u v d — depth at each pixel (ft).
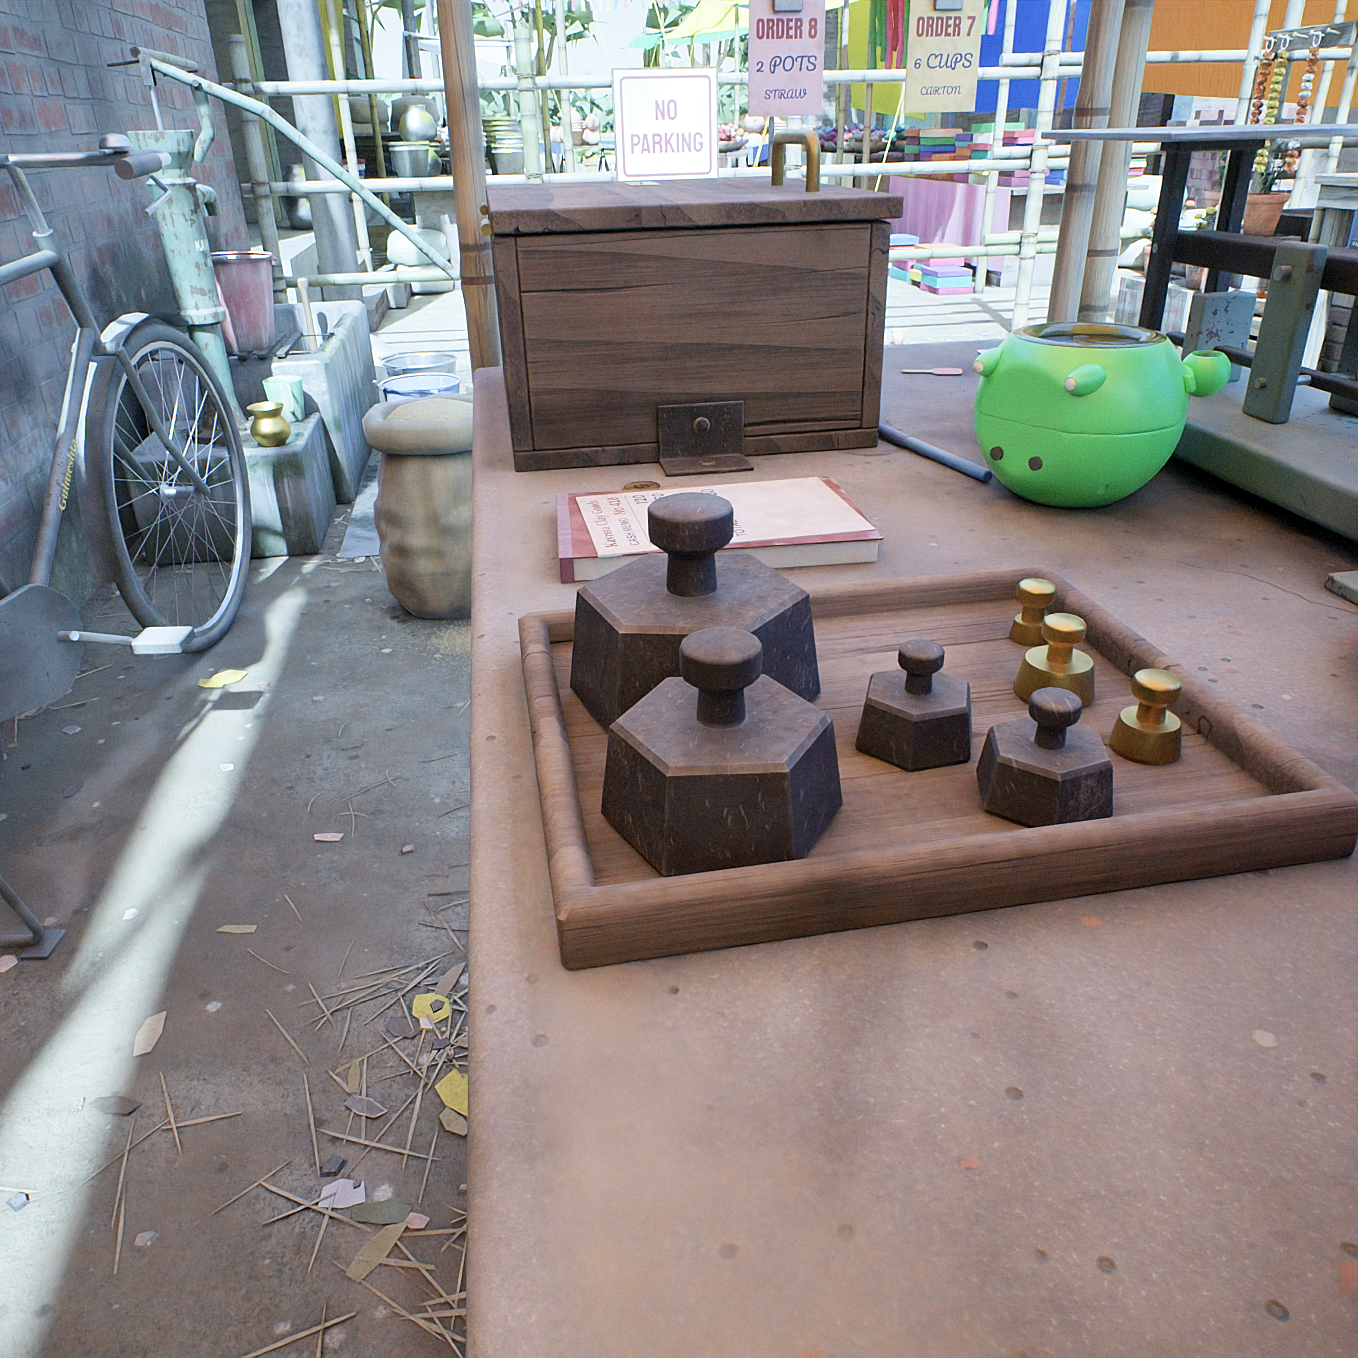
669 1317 0.703
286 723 7.136
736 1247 0.745
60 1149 4.161
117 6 11.438
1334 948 0.997
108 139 5.908
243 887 5.587
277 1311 3.568
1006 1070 0.878
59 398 8.932
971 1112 0.842
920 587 1.625
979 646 1.523
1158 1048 0.895
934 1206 0.770
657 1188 0.788
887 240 2.345
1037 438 2.016
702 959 1.003
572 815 1.093
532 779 1.288
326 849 5.868
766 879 0.996
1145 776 1.215
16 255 8.396
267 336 10.802
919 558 1.906
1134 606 1.699
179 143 8.812
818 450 2.534
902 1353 0.679
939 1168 0.798
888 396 3.028
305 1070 4.485
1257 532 1.984
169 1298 3.617
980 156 24.835
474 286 3.528
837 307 2.392
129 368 6.811
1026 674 1.365
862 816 1.158
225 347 10.629
